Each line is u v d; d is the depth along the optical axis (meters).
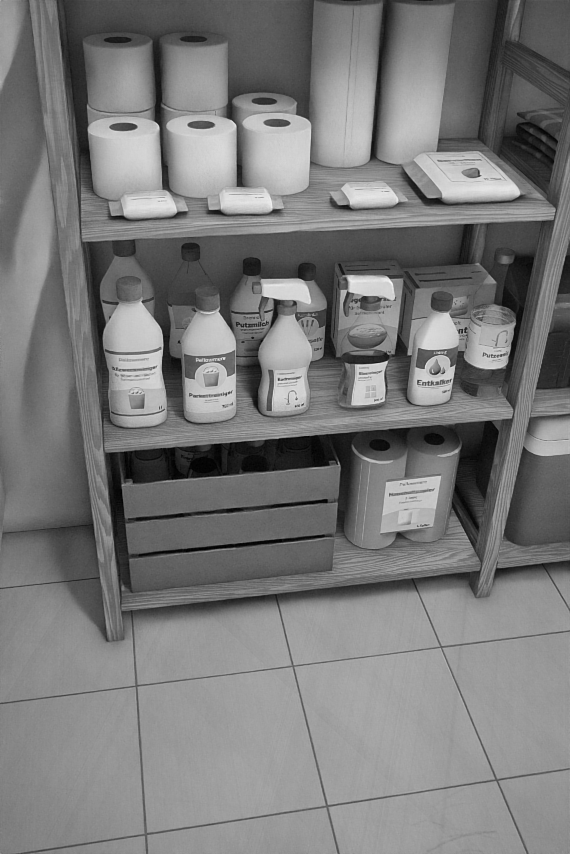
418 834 1.476
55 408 1.875
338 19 1.404
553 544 1.911
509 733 1.641
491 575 1.880
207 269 1.758
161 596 1.754
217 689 1.701
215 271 1.764
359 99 1.477
